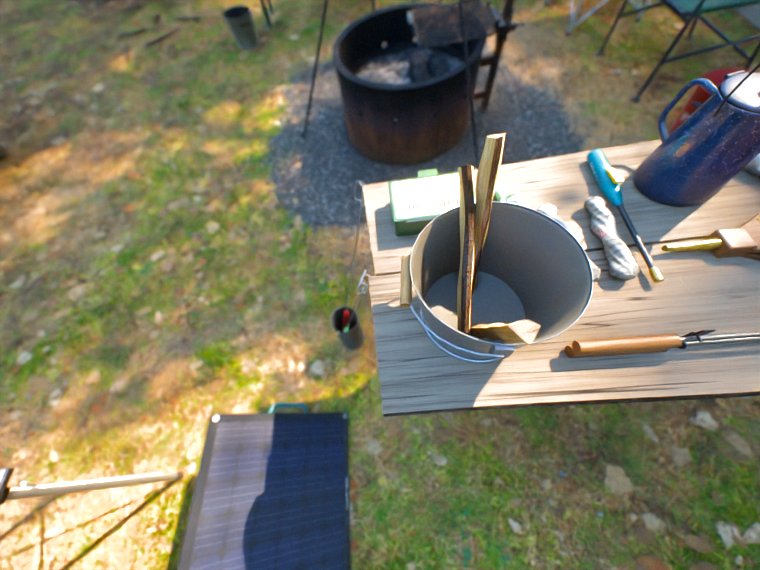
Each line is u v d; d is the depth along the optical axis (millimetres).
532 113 1997
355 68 2011
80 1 3588
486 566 991
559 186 688
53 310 1631
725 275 555
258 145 2141
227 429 976
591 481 1065
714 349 500
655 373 491
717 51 2069
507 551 1003
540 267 488
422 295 544
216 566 842
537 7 2581
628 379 490
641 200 647
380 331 566
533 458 1110
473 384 506
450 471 1111
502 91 2133
